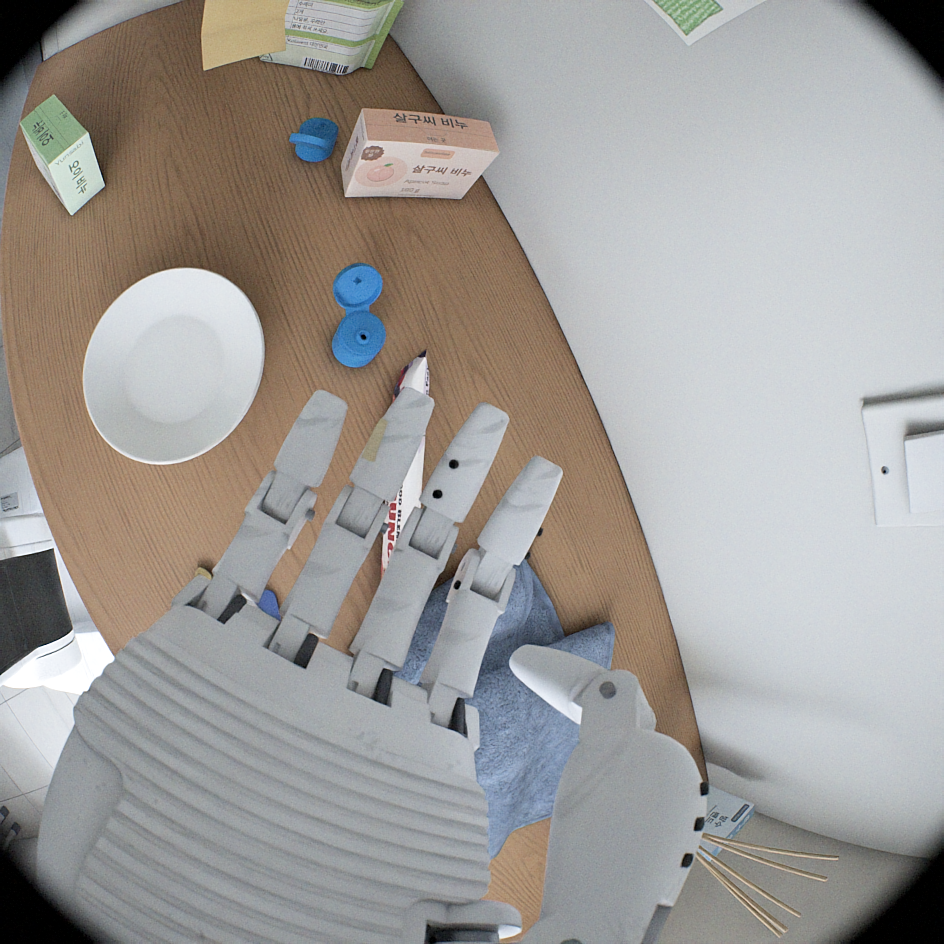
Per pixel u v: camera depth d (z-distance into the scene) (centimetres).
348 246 25.8
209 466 21.7
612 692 7.4
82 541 17.8
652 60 15.0
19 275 15.0
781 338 18.8
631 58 15.8
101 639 53.2
